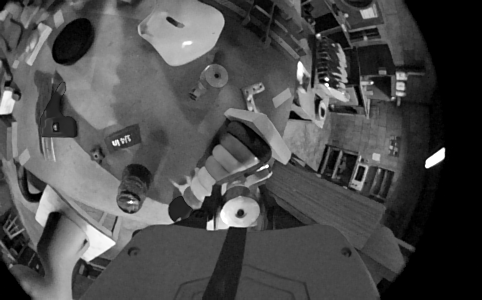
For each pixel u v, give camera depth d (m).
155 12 0.156
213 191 0.107
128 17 0.158
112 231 0.394
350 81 0.971
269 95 0.274
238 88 0.247
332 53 0.413
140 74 0.190
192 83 0.219
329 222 0.150
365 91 0.861
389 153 0.805
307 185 0.234
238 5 0.184
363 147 1.421
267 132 0.160
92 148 0.180
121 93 0.185
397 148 0.633
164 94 0.208
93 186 0.187
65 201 0.275
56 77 0.130
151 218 0.233
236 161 0.181
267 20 0.195
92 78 0.162
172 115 0.218
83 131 0.170
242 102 0.255
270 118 0.284
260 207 0.093
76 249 0.217
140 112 0.201
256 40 0.244
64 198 0.281
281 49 0.259
